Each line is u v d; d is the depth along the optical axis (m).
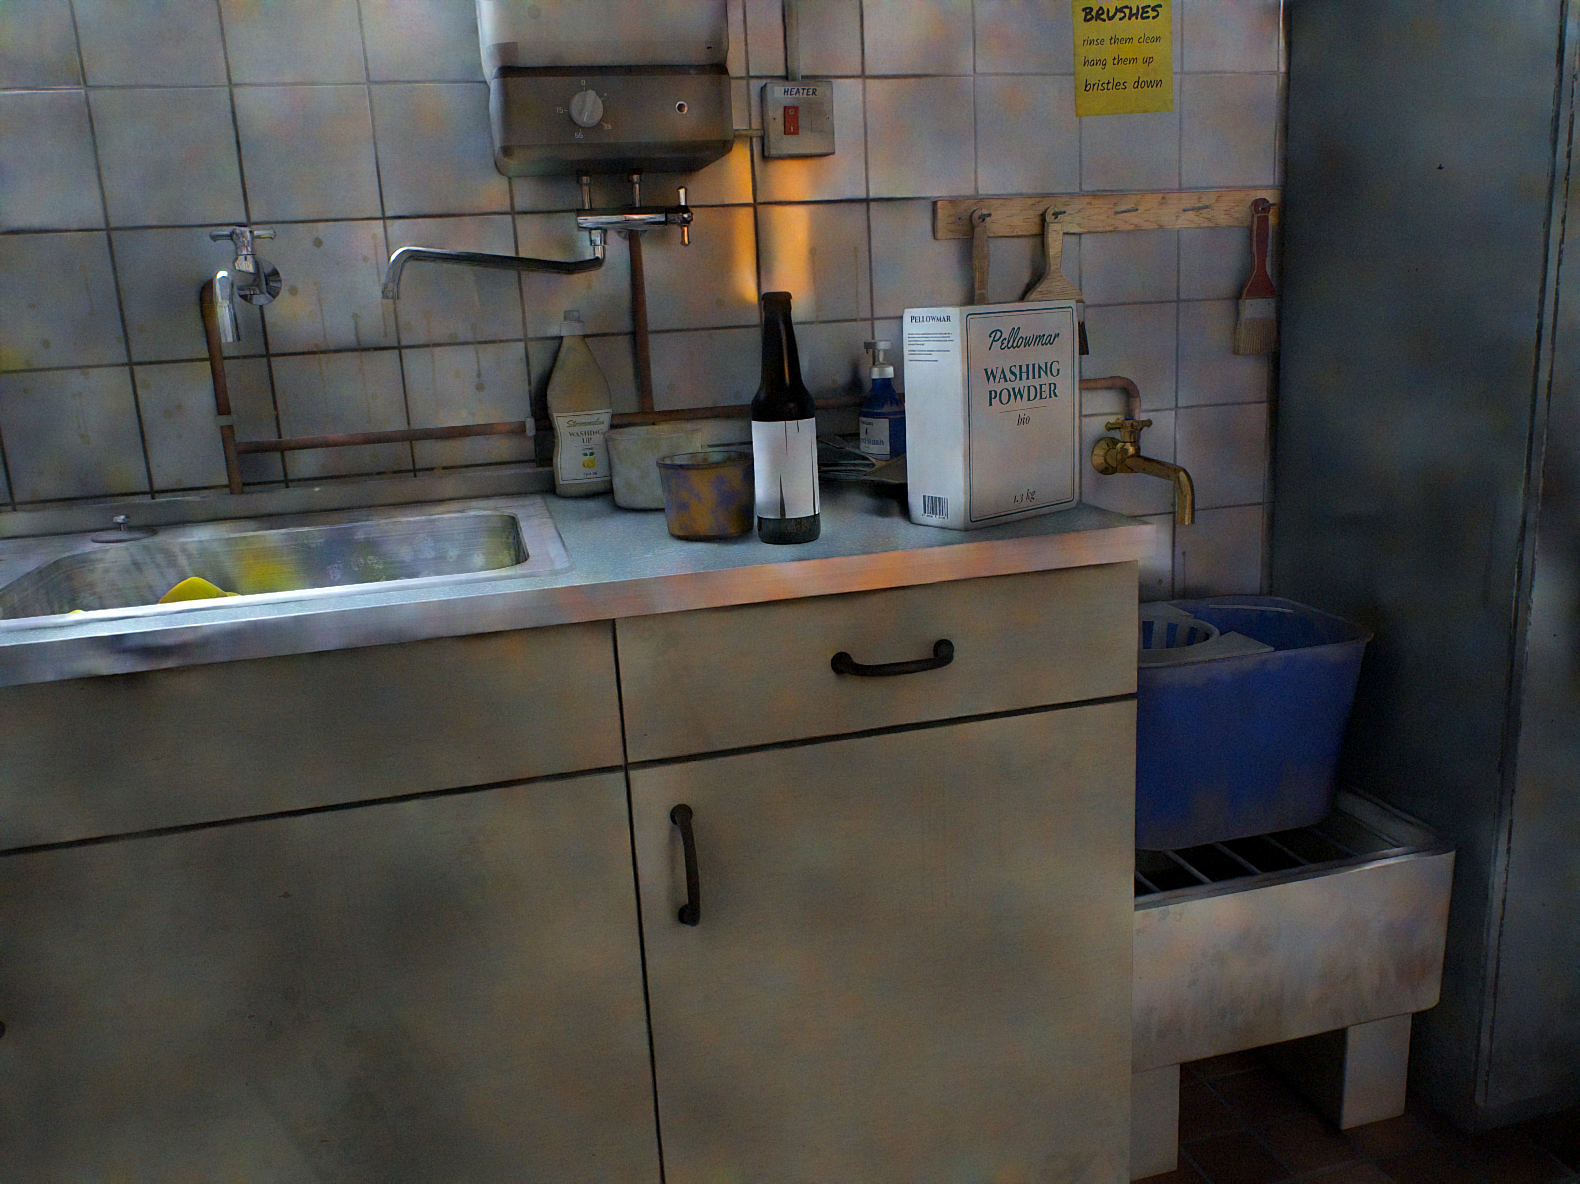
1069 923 1.281
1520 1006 1.568
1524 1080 1.598
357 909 1.092
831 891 1.205
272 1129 1.116
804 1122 1.253
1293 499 1.832
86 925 1.037
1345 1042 1.616
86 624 1.006
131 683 1.006
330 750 1.057
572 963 1.154
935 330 1.168
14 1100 1.053
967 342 1.152
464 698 1.076
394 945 1.107
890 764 1.191
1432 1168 1.567
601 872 1.141
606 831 1.134
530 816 1.113
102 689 1.001
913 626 1.166
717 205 1.597
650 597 1.069
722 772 1.150
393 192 1.502
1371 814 1.669
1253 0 1.720
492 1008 1.143
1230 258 1.794
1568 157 1.321
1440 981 1.590
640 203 1.504
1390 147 1.566
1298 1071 1.723
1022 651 1.200
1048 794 1.242
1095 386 1.753
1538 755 1.486
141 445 1.492
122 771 1.018
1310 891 1.495
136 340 1.466
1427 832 1.587
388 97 1.478
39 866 1.018
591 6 1.332
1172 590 1.885
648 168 1.503
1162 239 1.762
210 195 1.453
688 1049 1.203
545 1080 1.172
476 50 1.491
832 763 1.176
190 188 1.447
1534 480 1.410
